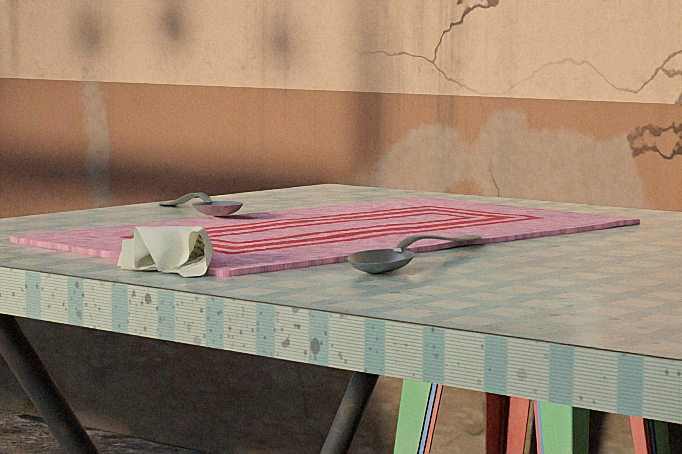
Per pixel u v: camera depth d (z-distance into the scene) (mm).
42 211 3822
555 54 2992
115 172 3672
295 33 3343
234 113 3451
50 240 1223
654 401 838
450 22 3120
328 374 3360
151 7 3571
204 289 1033
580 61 2962
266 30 3387
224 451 3546
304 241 1230
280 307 979
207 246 1093
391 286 1051
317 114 3321
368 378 1527
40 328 3860
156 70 3578
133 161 3636
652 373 837
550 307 978
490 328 909
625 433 2967
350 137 3277
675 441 2909
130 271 1104
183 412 3610
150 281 1063
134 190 3642
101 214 1428
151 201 3614
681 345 865
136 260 1101
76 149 3739
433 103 3153
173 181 3570
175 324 1031
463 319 936
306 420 3405
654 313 961
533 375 879
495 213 1422
